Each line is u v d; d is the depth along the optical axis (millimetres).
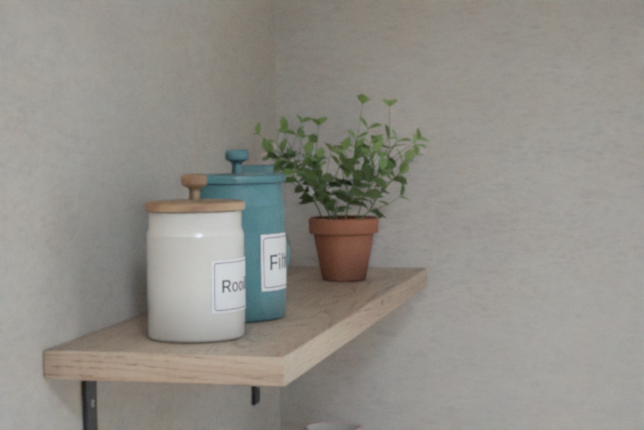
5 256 1197
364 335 2043
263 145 1878
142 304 1519
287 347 1269
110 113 1428
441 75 1997
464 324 2010
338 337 1423
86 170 1368
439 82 1998
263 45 1985
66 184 1322
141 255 1516
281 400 2076
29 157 1243
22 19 1228
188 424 1669
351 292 1688
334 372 2056
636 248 1951
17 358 1220
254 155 1942
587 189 1961
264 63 1990
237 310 1316
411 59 2005
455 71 1992
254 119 1941
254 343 1294
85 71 1365
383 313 1658
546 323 1984
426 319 2022
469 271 2004
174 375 1241
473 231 2000
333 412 2060
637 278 1953
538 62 1966
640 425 1964
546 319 1984
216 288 1298
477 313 2005
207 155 1738
